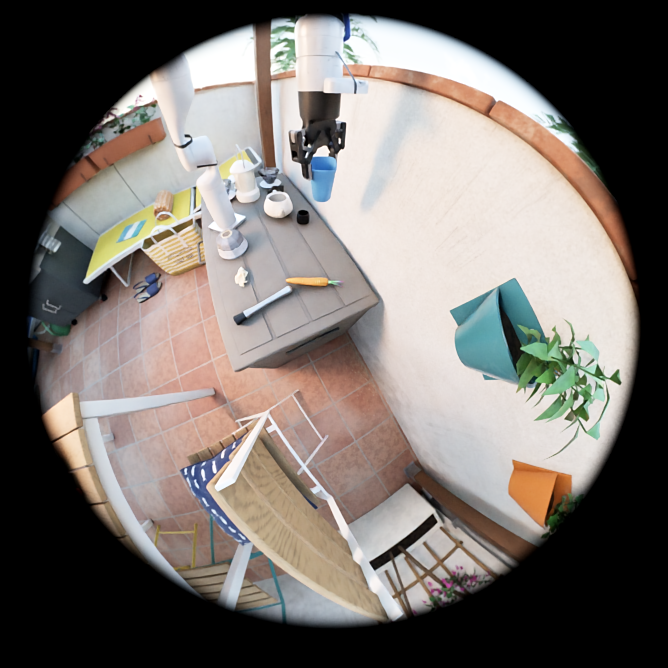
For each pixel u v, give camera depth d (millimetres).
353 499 677
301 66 75
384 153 260
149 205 758
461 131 123
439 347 397
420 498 585
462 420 384
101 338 624
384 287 520
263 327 429
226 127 665
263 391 831
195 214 790
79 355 499
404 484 746
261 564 380
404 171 252
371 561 345
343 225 559
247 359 395
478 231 197
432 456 632
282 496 168
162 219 727
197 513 452
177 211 788
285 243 543
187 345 814
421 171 223
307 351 884
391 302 521
